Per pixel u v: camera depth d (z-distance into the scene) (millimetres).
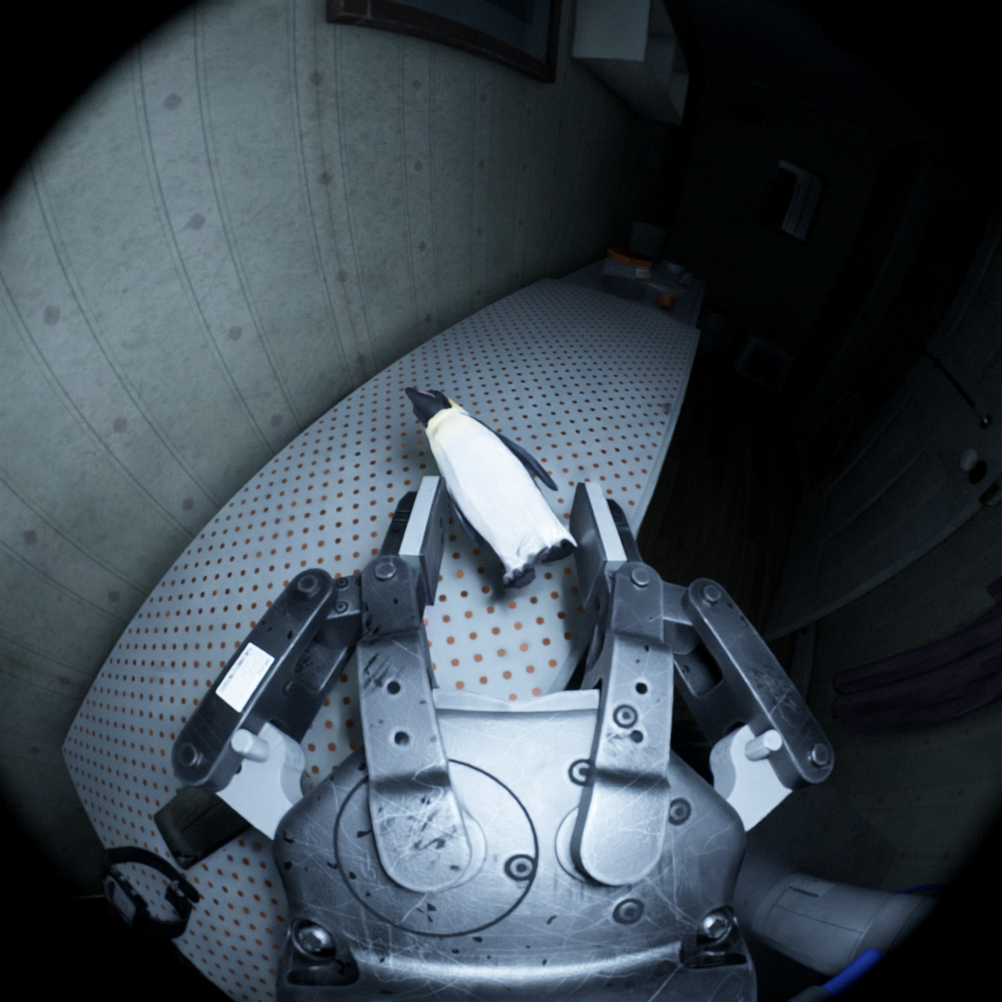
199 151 83
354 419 336
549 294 567
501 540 108
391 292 353
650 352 457
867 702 392
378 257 305
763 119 759
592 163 537
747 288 1760
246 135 103
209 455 243
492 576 244
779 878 123
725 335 2128
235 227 155
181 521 234
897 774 235
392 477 293
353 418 337
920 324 794
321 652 75
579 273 742
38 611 85
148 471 185
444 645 213
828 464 1569
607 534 90
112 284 92
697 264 1858
